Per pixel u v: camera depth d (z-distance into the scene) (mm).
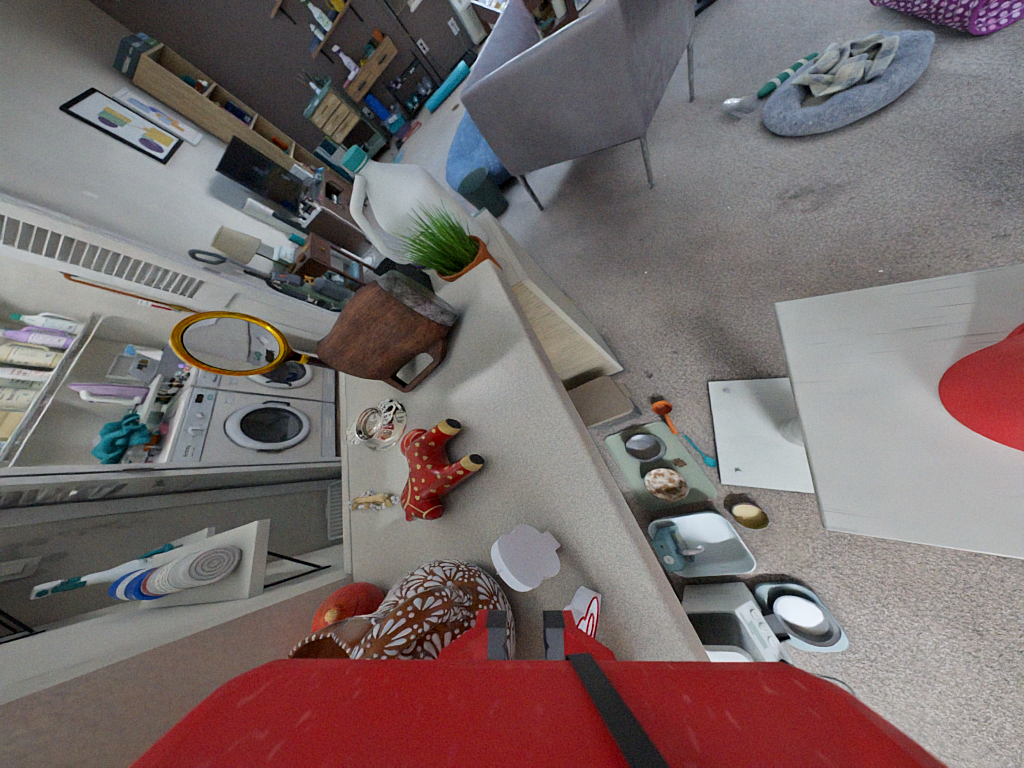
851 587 721
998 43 885
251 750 71
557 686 90
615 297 1320
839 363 310
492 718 80
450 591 195
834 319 323
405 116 3527
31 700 202
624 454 1094
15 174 1425
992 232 776
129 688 230
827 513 282
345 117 3293
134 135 2031
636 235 1361
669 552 812
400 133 3529
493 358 370
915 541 250
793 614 750
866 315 310
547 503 275
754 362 968
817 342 325
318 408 2246
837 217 968
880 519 264
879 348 297
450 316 373
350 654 165
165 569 435
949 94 910
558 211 1692
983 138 839
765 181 1126
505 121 1231
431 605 175
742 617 689
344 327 350
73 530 994
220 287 1686
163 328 2076
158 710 234
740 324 1023
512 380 343
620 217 1442
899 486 264
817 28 1201
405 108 3427
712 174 1251
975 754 578
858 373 300
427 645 194
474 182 1903
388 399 459
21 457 1538
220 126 2628
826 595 738
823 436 300
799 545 789
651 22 930
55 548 950
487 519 304
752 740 74
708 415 992
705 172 1272
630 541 230
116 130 1948
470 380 380
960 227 810
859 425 288
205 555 415
